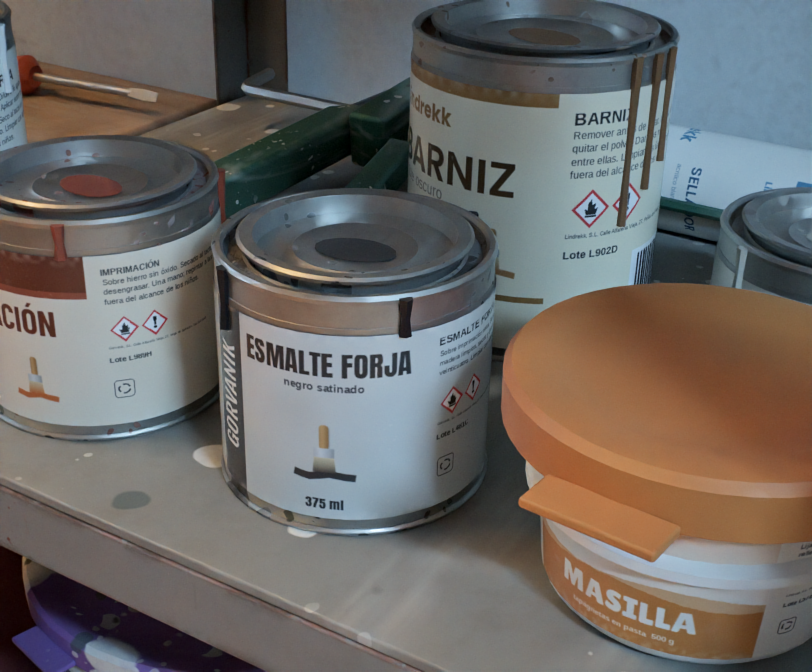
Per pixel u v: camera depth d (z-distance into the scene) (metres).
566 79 0.424
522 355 0.334
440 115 0.449
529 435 0.312
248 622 0.360
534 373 0.325
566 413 0.307
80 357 0.405
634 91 0.432
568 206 0.445
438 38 0.458
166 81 0.860
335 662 0.346
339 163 0.674
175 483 0.399
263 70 0.728
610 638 0.337
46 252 0.389
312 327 0.345
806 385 0.328
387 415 0.358
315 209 0.402
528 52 0.431
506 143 0.436
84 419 0.416
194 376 0.430
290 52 0.794
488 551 0.370
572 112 0.429
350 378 0.350
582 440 0.297
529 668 0.326
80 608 0.609
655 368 0.335
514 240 0.452
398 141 0.620
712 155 0.562
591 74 0.424
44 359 0.407
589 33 0.473
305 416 0.358
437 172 0.459
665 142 0.459
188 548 0.369
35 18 0.903
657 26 0.456
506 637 0.336
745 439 0.303
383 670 0.337
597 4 0.490
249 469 0.380
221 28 0.750
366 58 0.765
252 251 0.360
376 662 0.337
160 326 0.410
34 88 0.805
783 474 0.285
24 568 0.633
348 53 0.770
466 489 0.392
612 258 0.462
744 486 0.281
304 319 0.345
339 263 0.370
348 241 0.385
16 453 0.412
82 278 0.392
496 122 0.434
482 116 0.436
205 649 0.584
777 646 0.323
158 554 0.372
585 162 0.438
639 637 0.324
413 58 0.463
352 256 0.374
